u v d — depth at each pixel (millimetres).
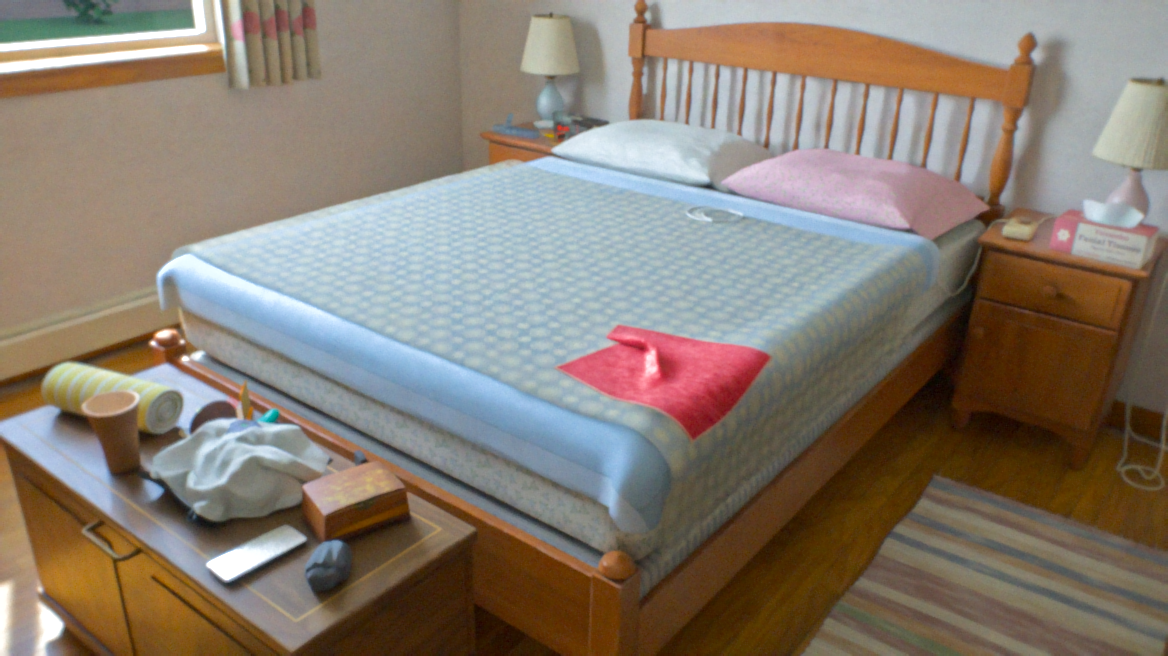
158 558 1447
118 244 3100
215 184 3322
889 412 2450
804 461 2015
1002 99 2736
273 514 1543
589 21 3619
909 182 2662
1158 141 2393
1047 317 2526
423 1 3845
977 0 2753
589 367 1694
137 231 3140
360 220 2461
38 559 1886
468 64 4078
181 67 3093
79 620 1843
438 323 1861
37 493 1746
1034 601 2114
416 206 2605
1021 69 2664
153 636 1610
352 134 3742
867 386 2304
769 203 2797
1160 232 2617
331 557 1375
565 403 1581
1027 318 2559
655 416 1521
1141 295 2527
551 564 1592
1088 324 2478
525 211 2583
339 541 1416
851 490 2515
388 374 1769
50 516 1741
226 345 2150
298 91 3489
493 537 1669
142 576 1553
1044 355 2559
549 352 1752
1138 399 2819
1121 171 2660
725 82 3341
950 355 2821
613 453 1479
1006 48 2745
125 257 3132
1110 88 2613
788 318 1938
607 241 2364
